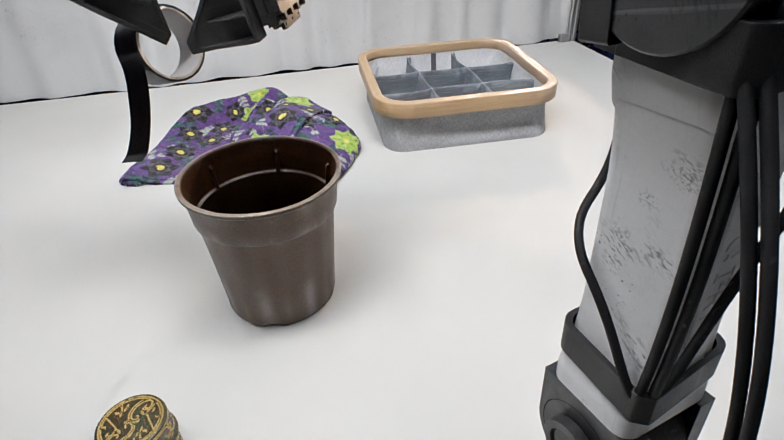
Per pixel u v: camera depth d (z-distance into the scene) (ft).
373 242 2.204
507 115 2.882
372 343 1.739
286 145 1.907
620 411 0.854
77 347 1.786
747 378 0.585
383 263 2.085
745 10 0.486
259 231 1.527
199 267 2.116
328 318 1.844
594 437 0.954
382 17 4.084
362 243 2.202
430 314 1.838
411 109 2.700
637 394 0.806
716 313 0.751
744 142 0.519
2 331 1.867
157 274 2.092
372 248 2.170
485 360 1.659
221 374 1.661
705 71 0.540
